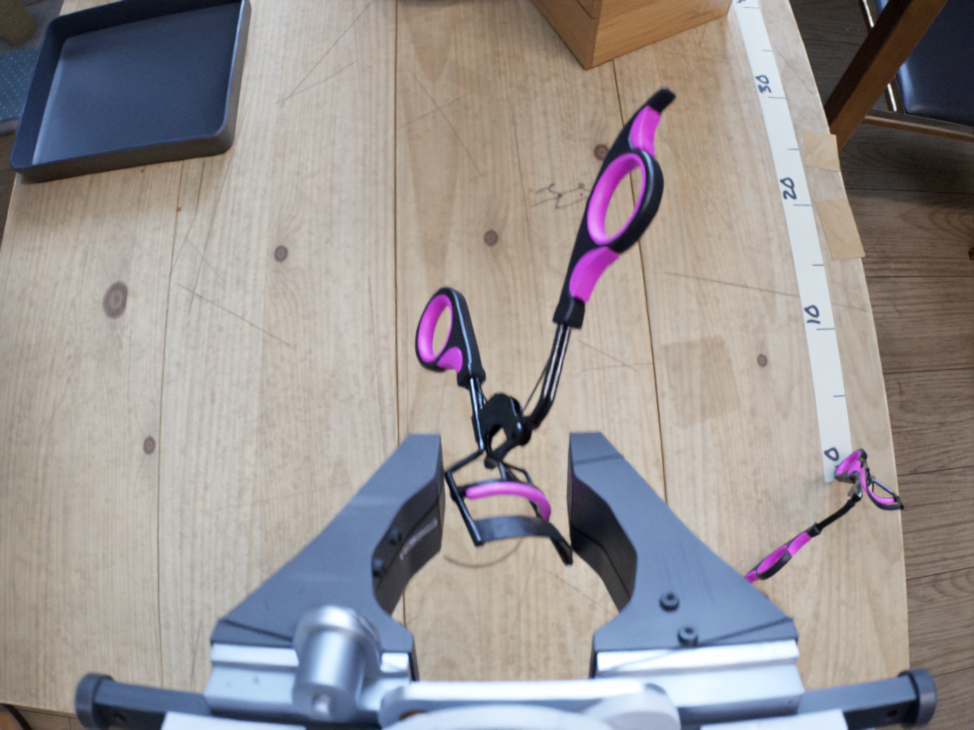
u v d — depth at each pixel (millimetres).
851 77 799
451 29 585
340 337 521
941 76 913
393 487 186
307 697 122
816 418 497
